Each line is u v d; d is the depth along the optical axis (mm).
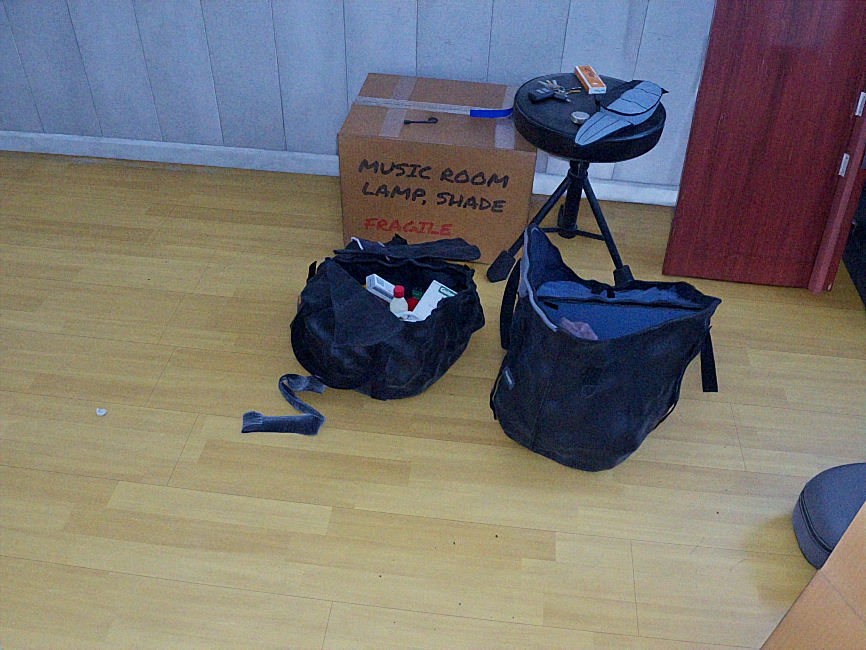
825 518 1312
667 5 1902
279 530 1399
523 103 1710
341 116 2214
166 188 2260
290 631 1254
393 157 1848
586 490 1491
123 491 1449
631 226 2193
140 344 1755
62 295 1876
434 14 1984
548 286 1667
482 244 1986
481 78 2089
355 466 1516
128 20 2081
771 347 1824
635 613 1299
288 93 2182
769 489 1506
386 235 2009
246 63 2133
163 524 1398
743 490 1502
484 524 1425
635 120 1615
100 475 1474
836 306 1952
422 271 1859
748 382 1732
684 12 1908
